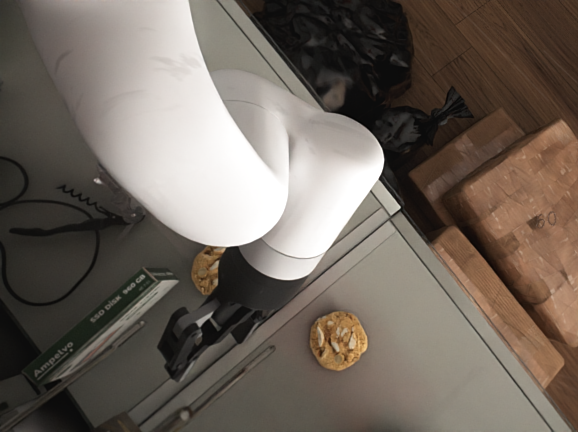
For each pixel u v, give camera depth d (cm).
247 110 37.5
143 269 55.3
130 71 28.4
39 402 35.3
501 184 138.0
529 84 190.8
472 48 190.5
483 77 188.4
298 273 45.9
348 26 150.7
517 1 198.5
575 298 134.0
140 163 30.2
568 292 133.7
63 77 29.1
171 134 29.5
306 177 40.3
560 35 198.0
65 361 52.5
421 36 188.1
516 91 189.2
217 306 48.0
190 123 29.6
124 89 28.5
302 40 143.8
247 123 36.4
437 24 190.4
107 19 28.4
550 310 132.8
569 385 167.3
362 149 41.8
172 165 30.4
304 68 140.2
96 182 64.7
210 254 65.2
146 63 28.6
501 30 194.3
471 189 136.9
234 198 32.8
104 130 29.3
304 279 47.9
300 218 41.9
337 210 42.0
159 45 28.8
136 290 54.8
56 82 29.6
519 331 135.4
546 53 195.2
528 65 192.7
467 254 136.7
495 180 138.1
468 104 184.8
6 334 67.9
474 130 166.4
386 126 144.6
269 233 43.4
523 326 135.9
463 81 186.6
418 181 159.1
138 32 28.6
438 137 179.8
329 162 39.6
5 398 53.7
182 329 45.7
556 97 191.4
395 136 144.8
